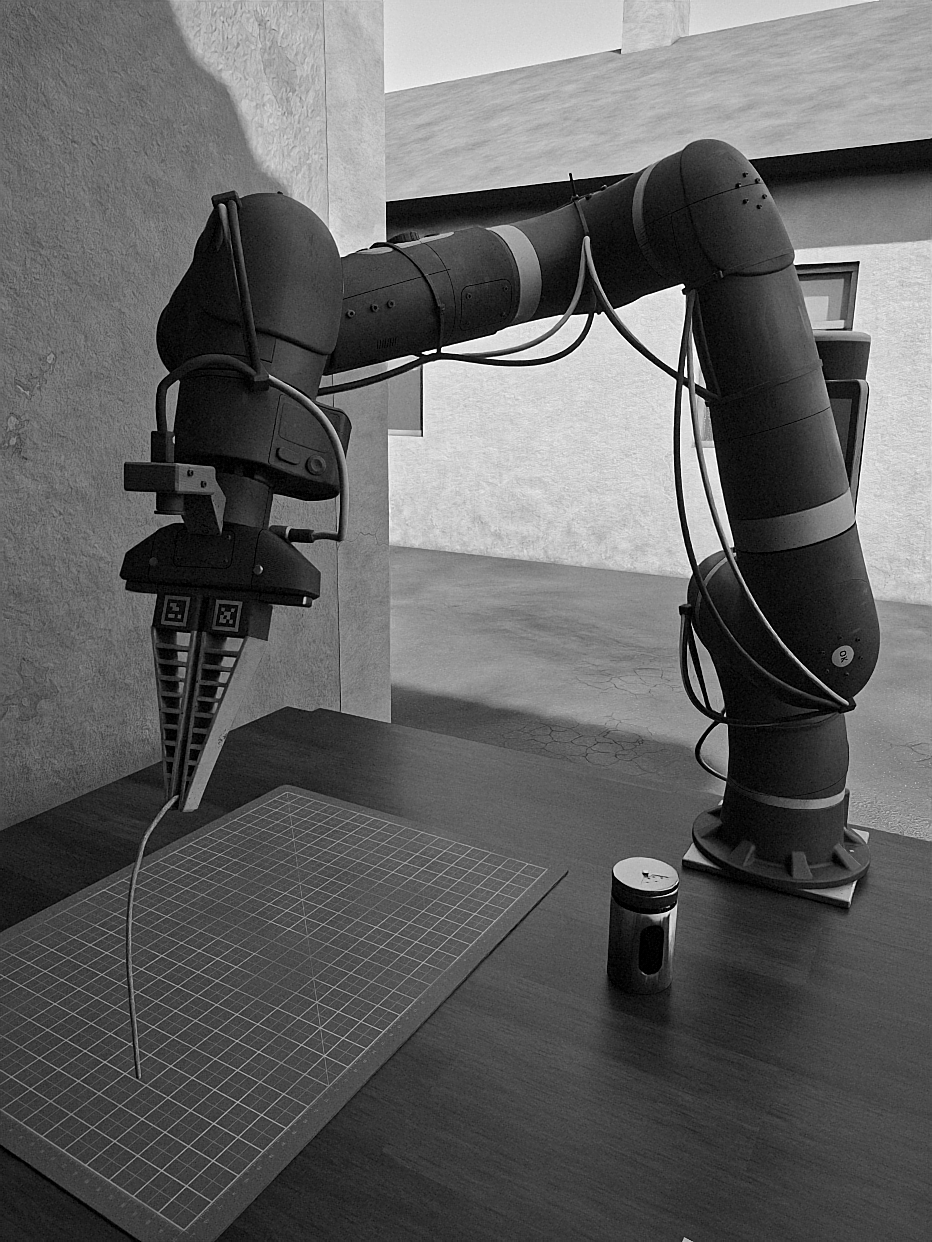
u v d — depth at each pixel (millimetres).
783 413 748
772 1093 737
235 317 528
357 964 892
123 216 1445
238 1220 618
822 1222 622
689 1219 623
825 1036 803
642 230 762
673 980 878
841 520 778
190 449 529
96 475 1466
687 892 1034
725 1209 631
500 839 1152
